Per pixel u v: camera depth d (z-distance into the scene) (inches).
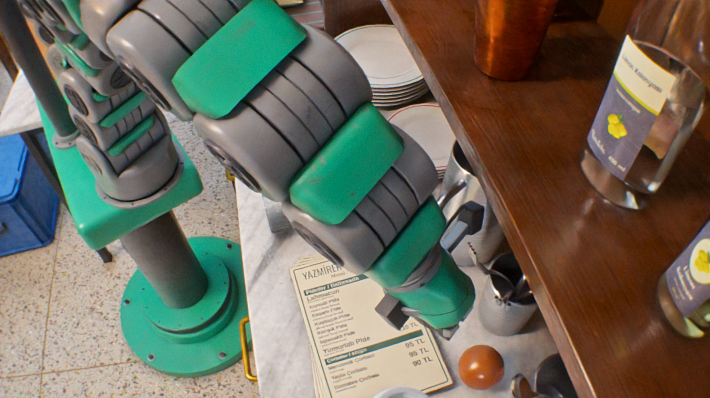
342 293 27.33
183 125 89.72
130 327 61.73
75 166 36.34
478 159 14.05
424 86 37.36
